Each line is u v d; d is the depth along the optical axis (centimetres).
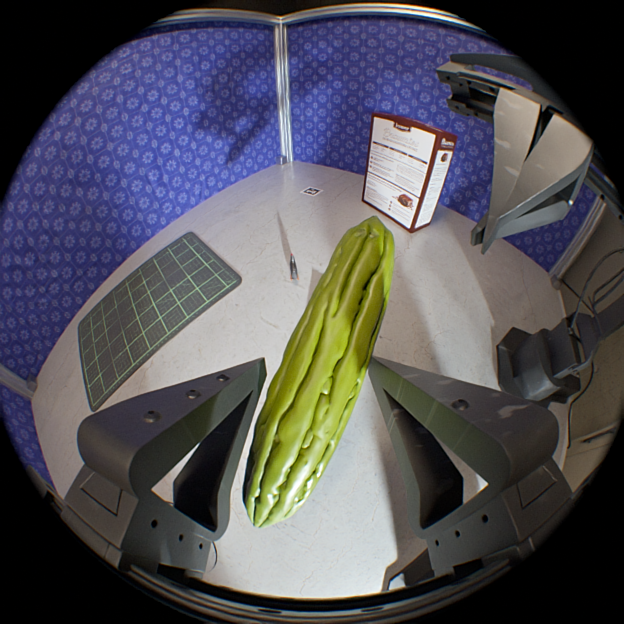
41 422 18.5
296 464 7.0
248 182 70.9
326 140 69.0
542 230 40.6
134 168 36.8
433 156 33.4
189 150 48.0
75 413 23.6
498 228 5.7
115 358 31.8
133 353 32.7
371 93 45.1
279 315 37.8
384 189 50.6
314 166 78.9
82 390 26.9
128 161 33.9
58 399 24.0
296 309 38.4
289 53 40.5
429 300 39.4
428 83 32.6
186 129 42.1
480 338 34.3
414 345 34.2
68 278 32.6
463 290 40.9
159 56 16.5
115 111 20.6
